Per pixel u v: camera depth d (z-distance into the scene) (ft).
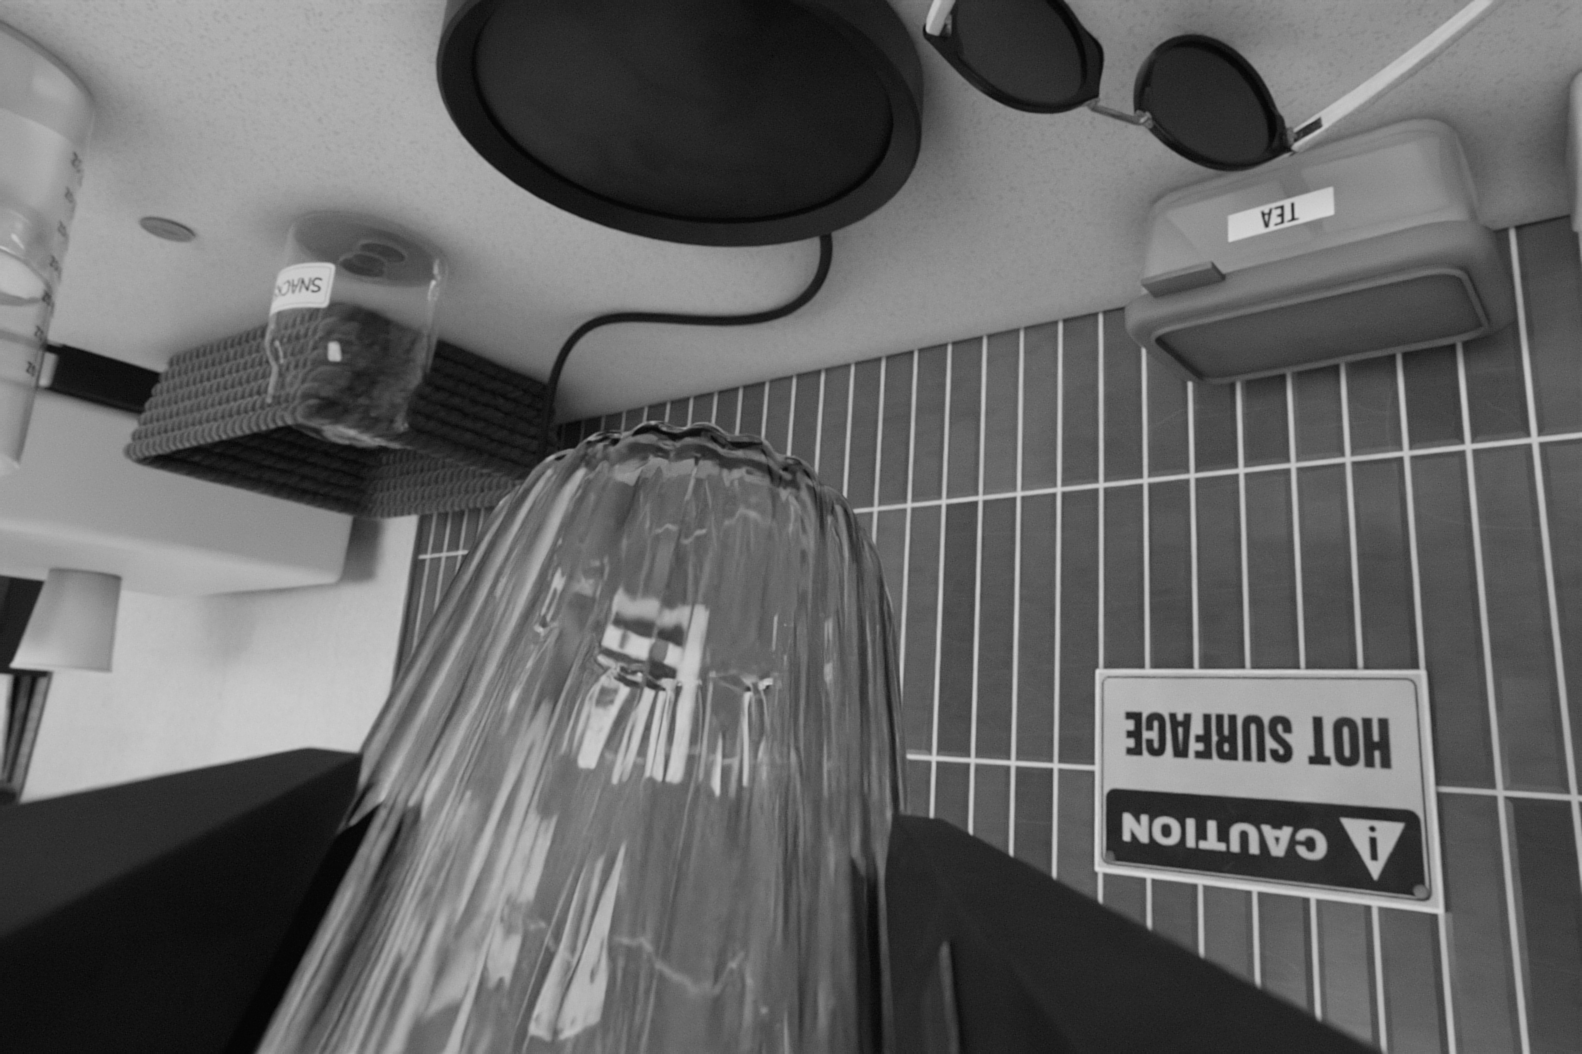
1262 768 1.512
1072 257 1.657
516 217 1.637
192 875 0.202
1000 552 1.873
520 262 1.796
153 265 1.895
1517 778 1.339
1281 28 1.116
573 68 1.178
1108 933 0.220
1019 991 0.184
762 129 1.276
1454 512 1.452
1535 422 1.423
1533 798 1.327
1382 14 1.086
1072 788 1.691
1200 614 1.634
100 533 2.517
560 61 1.167
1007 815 1.751
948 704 1.865
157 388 2.323
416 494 2.712
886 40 1.098
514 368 2.327
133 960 0.184
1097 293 1.778
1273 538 1.593
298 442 2.654
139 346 2.329
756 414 2.325
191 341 2.277
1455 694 1.401
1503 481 1.425
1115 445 1.787
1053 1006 0.174
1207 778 1.555
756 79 1.179
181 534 2.662
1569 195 1.290
